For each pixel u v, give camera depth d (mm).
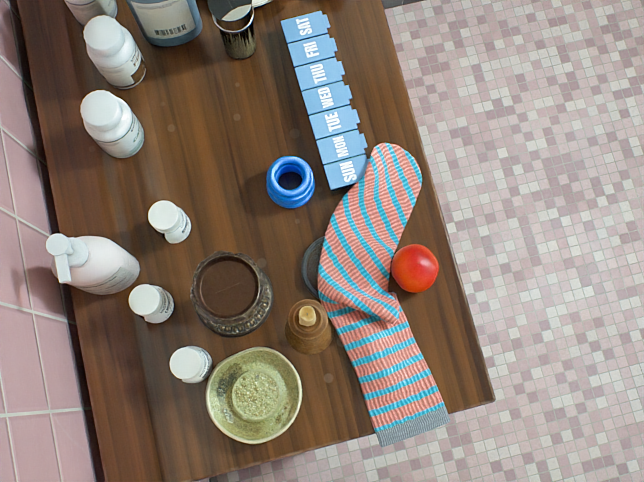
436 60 1898
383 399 854
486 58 1902
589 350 1760
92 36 836
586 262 1802
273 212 905
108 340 869
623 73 1903
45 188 931
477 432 1716
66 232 894
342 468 1693
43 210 902
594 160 1854
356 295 854
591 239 1814
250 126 926
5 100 860
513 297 1780
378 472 1693
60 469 753
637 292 1790
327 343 872
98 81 933
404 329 875
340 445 1703
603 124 1874
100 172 909
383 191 906
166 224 828
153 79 935
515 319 1770
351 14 959
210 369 849
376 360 851
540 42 1914
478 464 1702
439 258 898
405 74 1888
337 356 872
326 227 902
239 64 942
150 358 866
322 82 908
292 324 742
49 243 705
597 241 1813
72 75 934
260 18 955
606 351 1760
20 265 779
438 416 858
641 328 1773
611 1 1942
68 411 818
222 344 871
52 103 926
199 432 851
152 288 813
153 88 933
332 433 854
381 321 870
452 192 1829
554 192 1835
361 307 848
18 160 854
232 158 917
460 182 1835
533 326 1768
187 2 866
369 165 877
